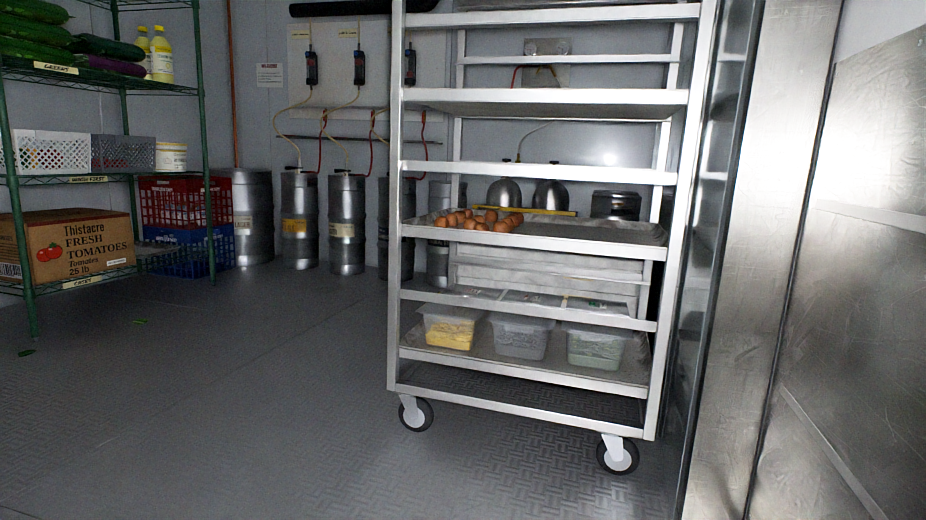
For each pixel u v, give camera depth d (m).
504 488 1.106
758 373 0.904
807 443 0.733
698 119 0.947
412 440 1.275
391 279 1.209
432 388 1.242
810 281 0.781
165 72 2.209
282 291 2.542
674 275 1.014
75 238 1.902
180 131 2.917
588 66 2.585
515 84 2.712
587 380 1.135
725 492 0.963
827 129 0.778
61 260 1.860
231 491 1.058
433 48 2.802
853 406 0.619
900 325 0.542
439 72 2.818
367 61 2.933
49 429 1.253
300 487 1.080
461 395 1.214
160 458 1.157
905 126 0.572
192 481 1.083
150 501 1.018
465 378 1.642
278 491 1.064
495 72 2.731
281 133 3.204
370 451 1.220
